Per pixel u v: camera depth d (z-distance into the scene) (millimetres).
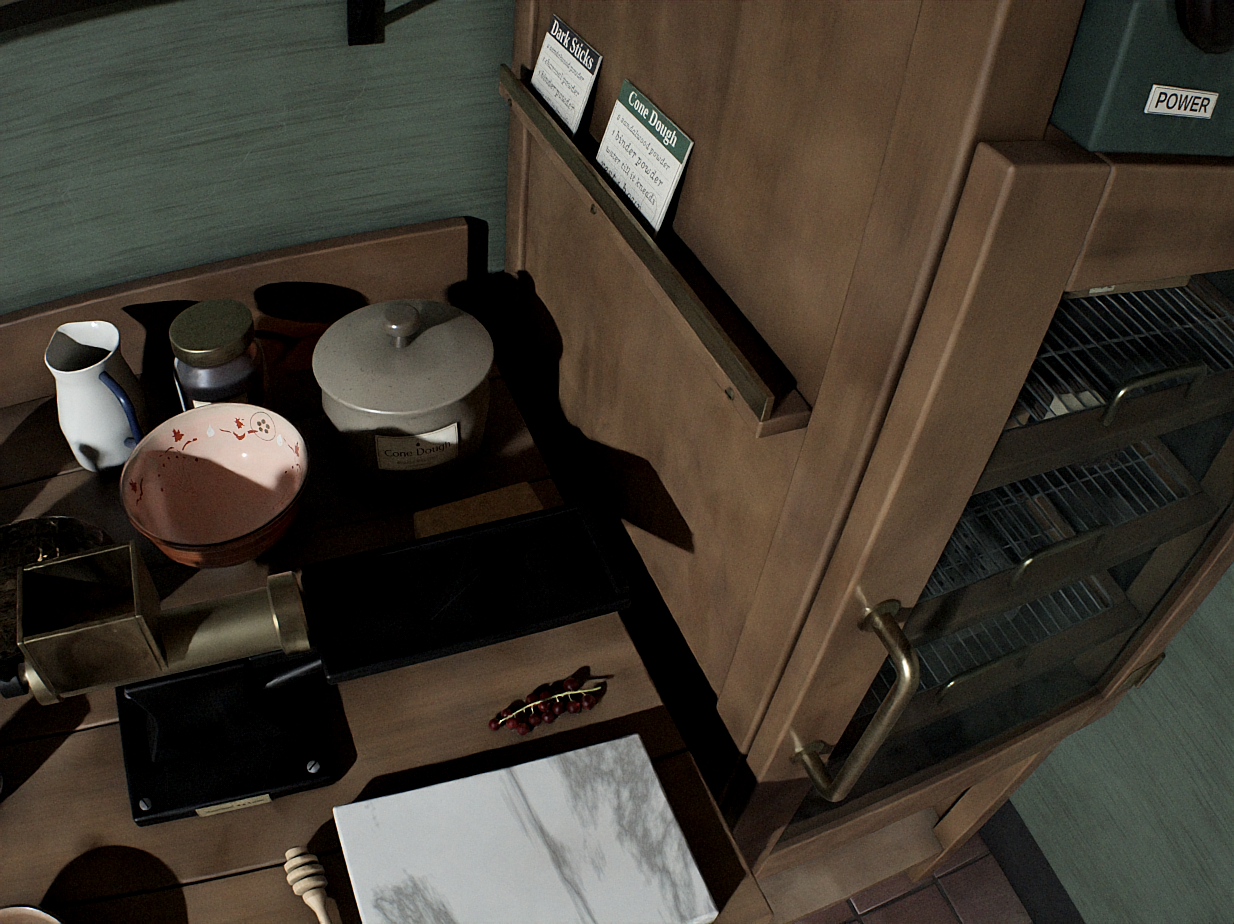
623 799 572
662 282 538
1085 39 297
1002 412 414
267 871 531
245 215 793
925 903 1403
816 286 451
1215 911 982
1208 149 339
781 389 488
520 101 697
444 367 713
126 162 706
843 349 432
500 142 844
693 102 516
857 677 566
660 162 556
